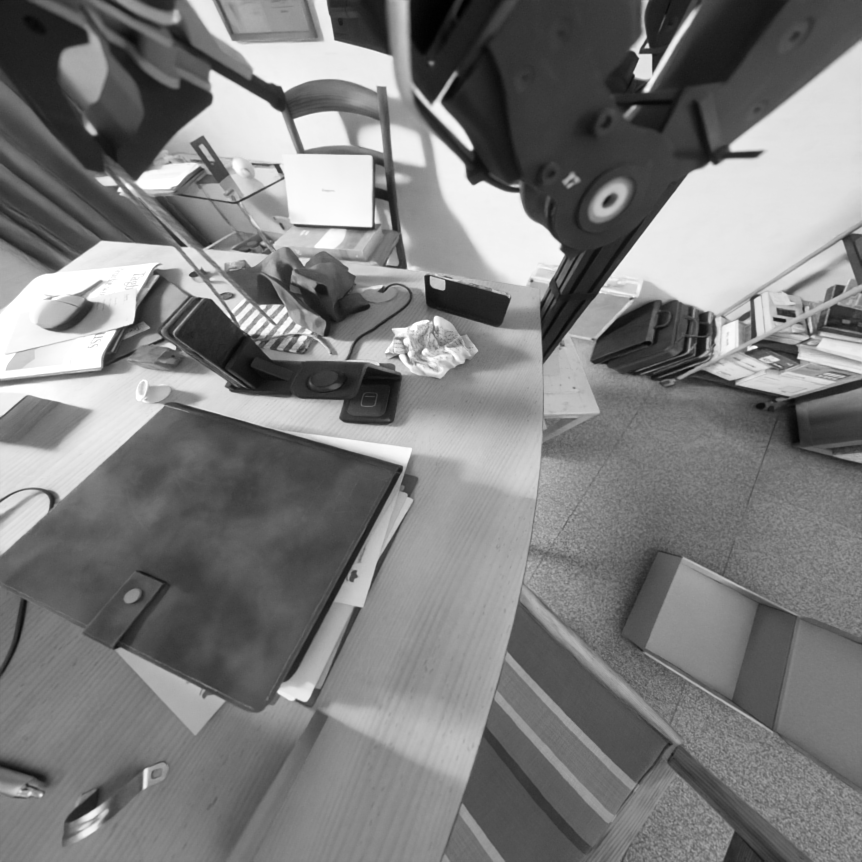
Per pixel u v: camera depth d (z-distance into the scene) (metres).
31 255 1.394
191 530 0.243
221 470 0.270
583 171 0.128
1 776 0.208
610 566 0.863
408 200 1.132
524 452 0.338
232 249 1.370
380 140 0.961
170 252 0.614
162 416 0.306
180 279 0.558
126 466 0.276
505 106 0.109
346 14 0.259
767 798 0.620
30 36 0.104
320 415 0.377
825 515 0.917
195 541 0.238
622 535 0.907
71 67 1.084
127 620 0.209
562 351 0.739
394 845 0.191
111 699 0.235
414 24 0.099
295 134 0.924
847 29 0.099
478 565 0.277
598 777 0.352
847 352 0.789
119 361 0.444
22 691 0.240
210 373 0.423
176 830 0.198
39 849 0.195
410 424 0.364
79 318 0.463
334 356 0.433
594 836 0.331
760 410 1.130
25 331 0.458
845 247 0.745
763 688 0.671
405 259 1.316
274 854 0.191
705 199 0.819
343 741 0.217
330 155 0.943
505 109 0.110
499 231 1.126
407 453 0.317
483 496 0.312
